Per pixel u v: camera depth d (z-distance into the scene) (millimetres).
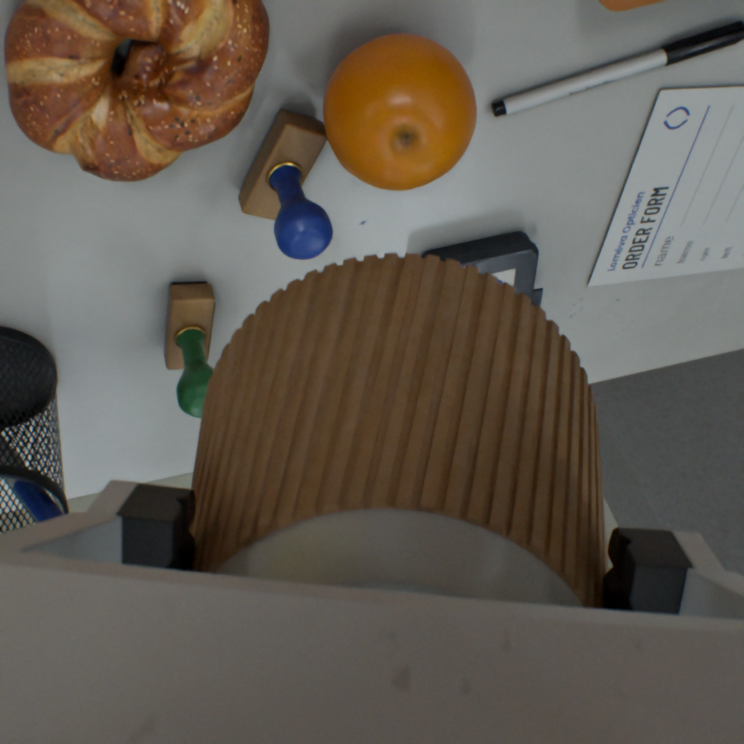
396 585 134
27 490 466
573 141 524
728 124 543
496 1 445
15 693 88
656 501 1017
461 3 441
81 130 402
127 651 96
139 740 83
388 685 94
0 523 1899
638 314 661
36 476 460
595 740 88
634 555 150
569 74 489
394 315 201
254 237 515
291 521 149
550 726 90
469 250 554
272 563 143
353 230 530
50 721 84
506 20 454
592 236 587
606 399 1107
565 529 162
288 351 200
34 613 101
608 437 1089
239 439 182
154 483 1937
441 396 175
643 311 660
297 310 216
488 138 507
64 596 105
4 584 106
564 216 567
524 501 157
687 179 568
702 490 1026
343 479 154
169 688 91
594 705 93
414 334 194
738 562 969
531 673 98
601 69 486
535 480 166
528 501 160
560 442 184
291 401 181
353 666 97
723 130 545
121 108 403
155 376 575
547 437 181
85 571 111
